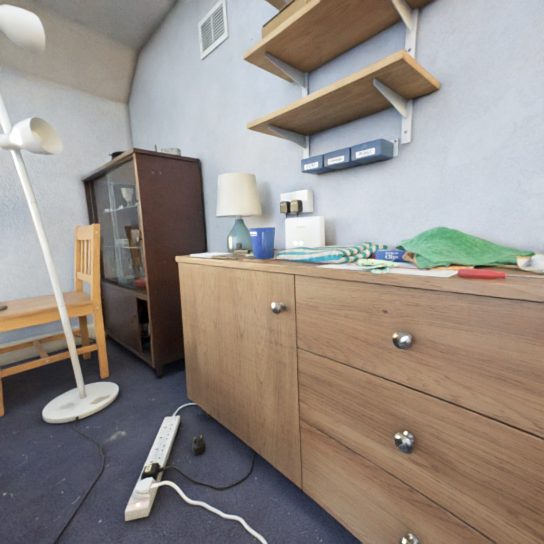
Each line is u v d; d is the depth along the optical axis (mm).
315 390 737
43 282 2056
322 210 1137
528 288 426
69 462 1090
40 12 1788
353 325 638
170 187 1580
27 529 882
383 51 922
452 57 802
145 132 2197
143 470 955
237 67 1401
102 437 1197
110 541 820
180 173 1615
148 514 871
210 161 1644
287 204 1180
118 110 2323
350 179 1039
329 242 1129
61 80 2067
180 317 1656
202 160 1701
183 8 1660
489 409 481
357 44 971
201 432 1182
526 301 434
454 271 554
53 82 2057
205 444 1117
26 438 1239
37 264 2031
